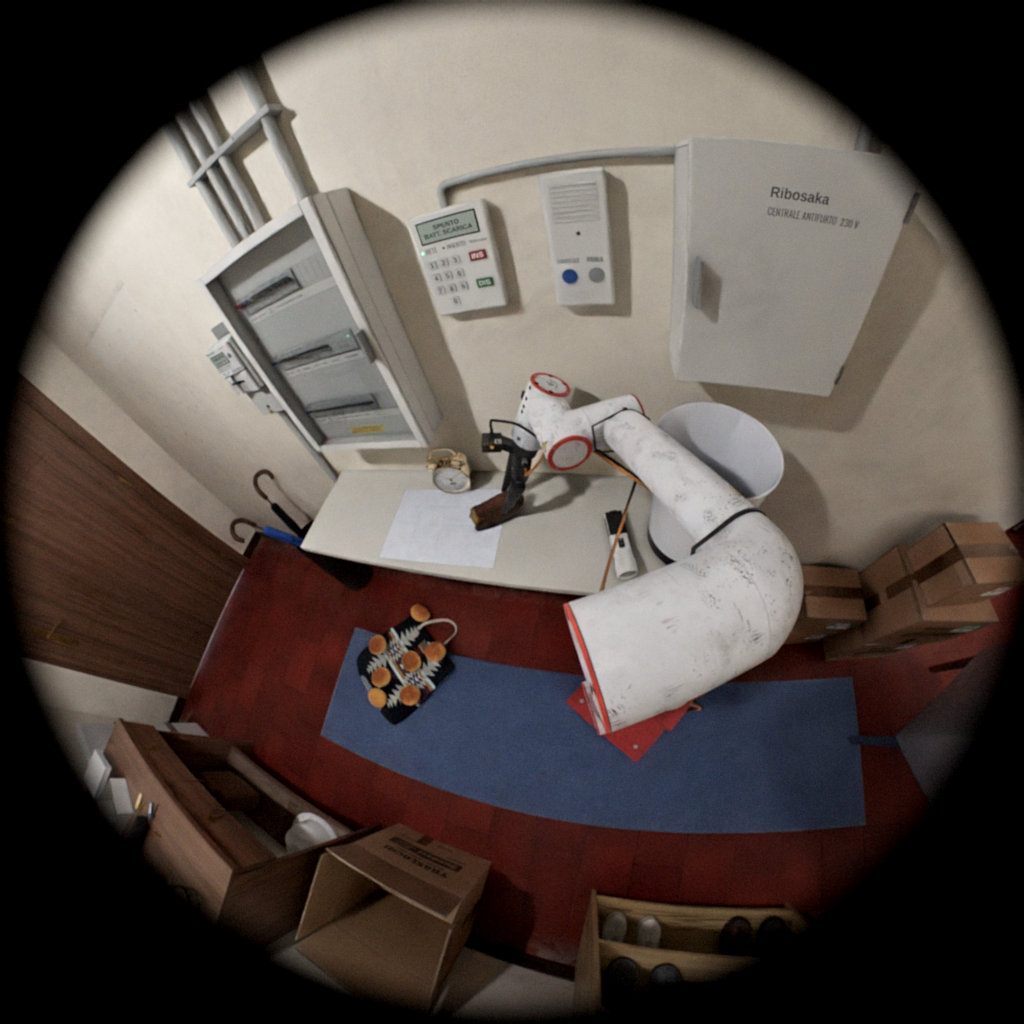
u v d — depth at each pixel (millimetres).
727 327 388
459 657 1475
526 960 592
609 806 961
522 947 645
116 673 1064
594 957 424
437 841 952
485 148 322
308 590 1871
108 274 480
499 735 1226
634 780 1005
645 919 612
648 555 725
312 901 529
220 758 1065
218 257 478
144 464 1319
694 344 428
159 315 613
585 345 592
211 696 1485
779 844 684
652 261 425
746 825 771
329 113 272
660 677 193
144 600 1307
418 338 645
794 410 558
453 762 1175
